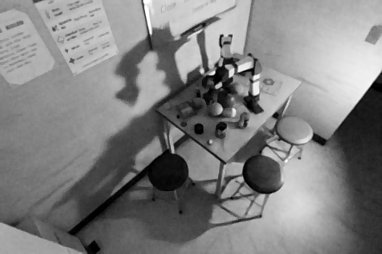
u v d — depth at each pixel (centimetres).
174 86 174.0
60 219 158.1
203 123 157.2
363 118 247.2
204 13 152.3
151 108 167.5
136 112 157.3
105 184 176.0
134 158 186.7
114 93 133.3
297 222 178.3
